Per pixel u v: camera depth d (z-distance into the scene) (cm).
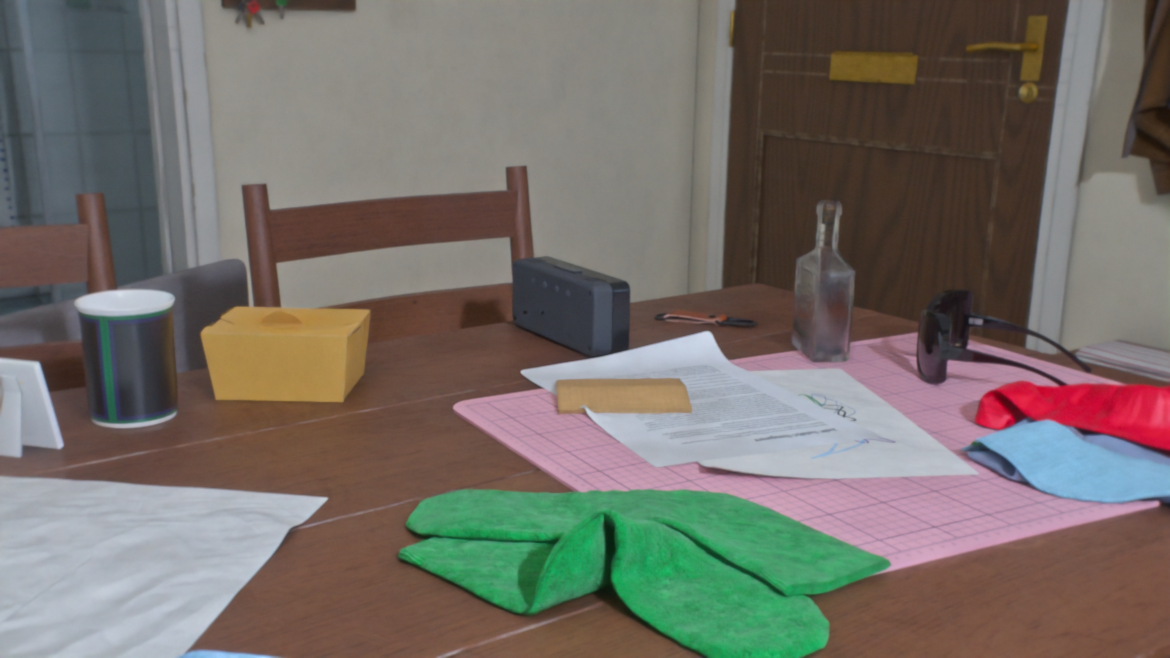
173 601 76.9
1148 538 88.5
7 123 475.8
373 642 72.2
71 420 110.1
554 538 83.3
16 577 80.0
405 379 122.9
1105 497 93.7
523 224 166.1
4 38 469.7
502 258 325.1
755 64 329.1
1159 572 83.2
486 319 165.4
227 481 96.3
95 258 135.1
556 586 74.7
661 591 76.8
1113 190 257.2
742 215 340.7
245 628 73.8
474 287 164.1
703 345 130.5
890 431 108.3
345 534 86.7
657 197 351.2
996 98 273.7
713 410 113.0
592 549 75.9
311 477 97.1
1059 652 72.6
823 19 308.9
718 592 76.7
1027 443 98.4
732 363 128.7
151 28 272.3
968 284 287.1
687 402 113.5
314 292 296.3
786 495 93.7
